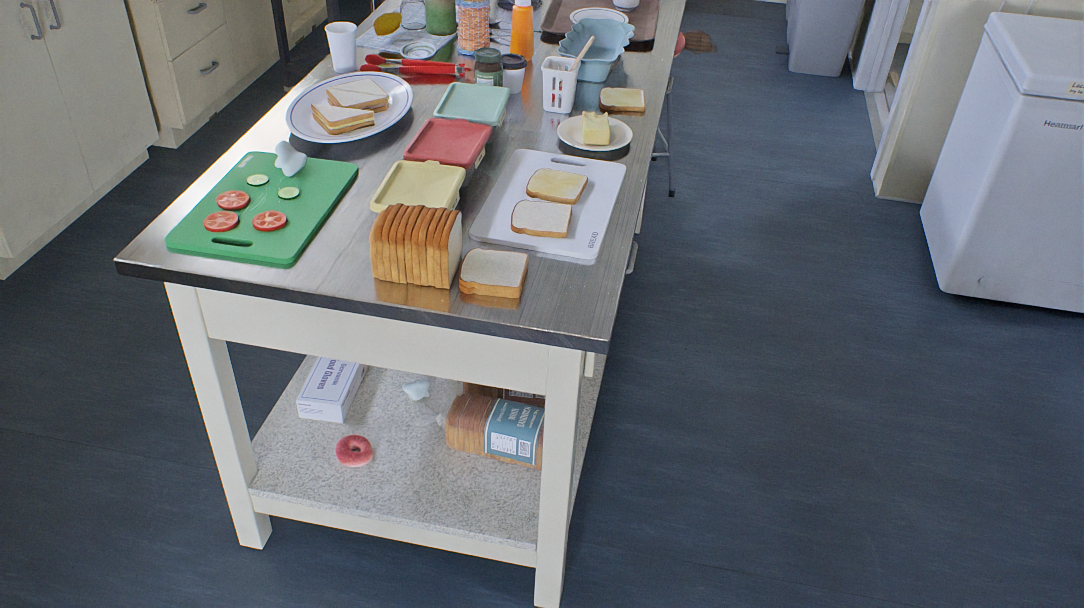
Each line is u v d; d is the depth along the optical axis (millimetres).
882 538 2230
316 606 2013
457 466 2052
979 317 2982
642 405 2578
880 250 3286
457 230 1514
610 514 2256
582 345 1440
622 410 2558
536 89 2176
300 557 2115
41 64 2845
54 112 2937
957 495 2353
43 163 2924
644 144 1966
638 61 2344
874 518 2280
